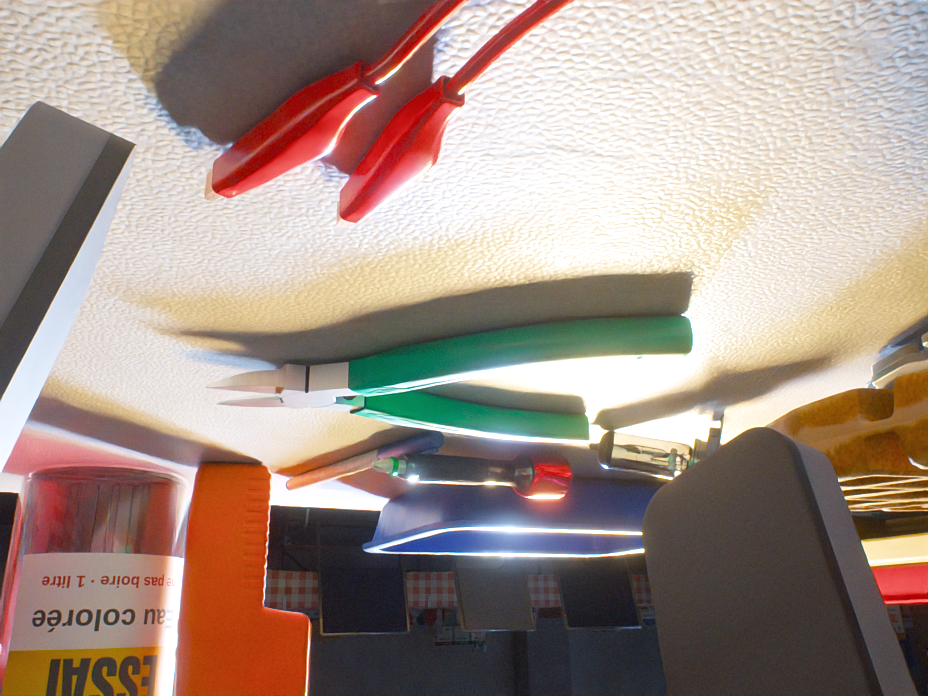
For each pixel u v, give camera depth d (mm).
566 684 6909
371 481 485
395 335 242
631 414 340
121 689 380
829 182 162
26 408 58
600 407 328
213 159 149
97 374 272
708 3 114
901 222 179
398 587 3317
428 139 131
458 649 6773
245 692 384
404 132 130
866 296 220
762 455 81
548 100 134
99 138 54
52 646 373
